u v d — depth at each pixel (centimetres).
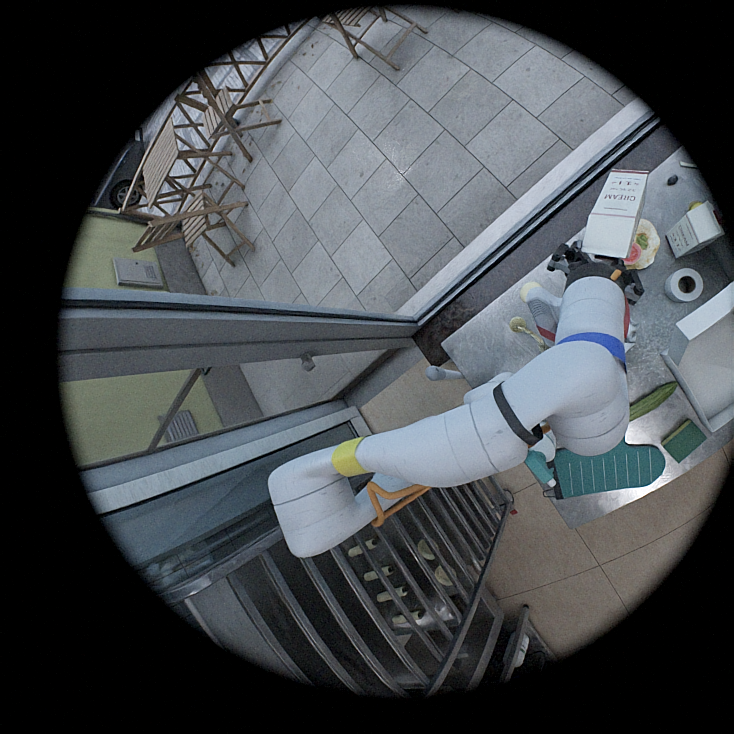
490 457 25.4
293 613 60.4
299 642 62.9
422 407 201.5
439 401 195.5
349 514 32.9
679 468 69.5
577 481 80.1
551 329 39.7
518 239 130.3
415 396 203.5
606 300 31.0
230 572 54.8
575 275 37.2
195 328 60.6
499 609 167.6
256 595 69.0
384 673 62.3
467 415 27.2
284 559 75.6
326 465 31.2
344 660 69.0
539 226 129.7
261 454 147.6
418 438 28.4
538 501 169.7
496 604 168.8
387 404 214.3
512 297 88.1
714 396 64.7
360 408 225.8
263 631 52.8
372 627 74.7
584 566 157.9
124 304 47.1
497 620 160.2
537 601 171.2
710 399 65.2
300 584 73.5
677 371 64.4
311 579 71.2
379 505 33.8
